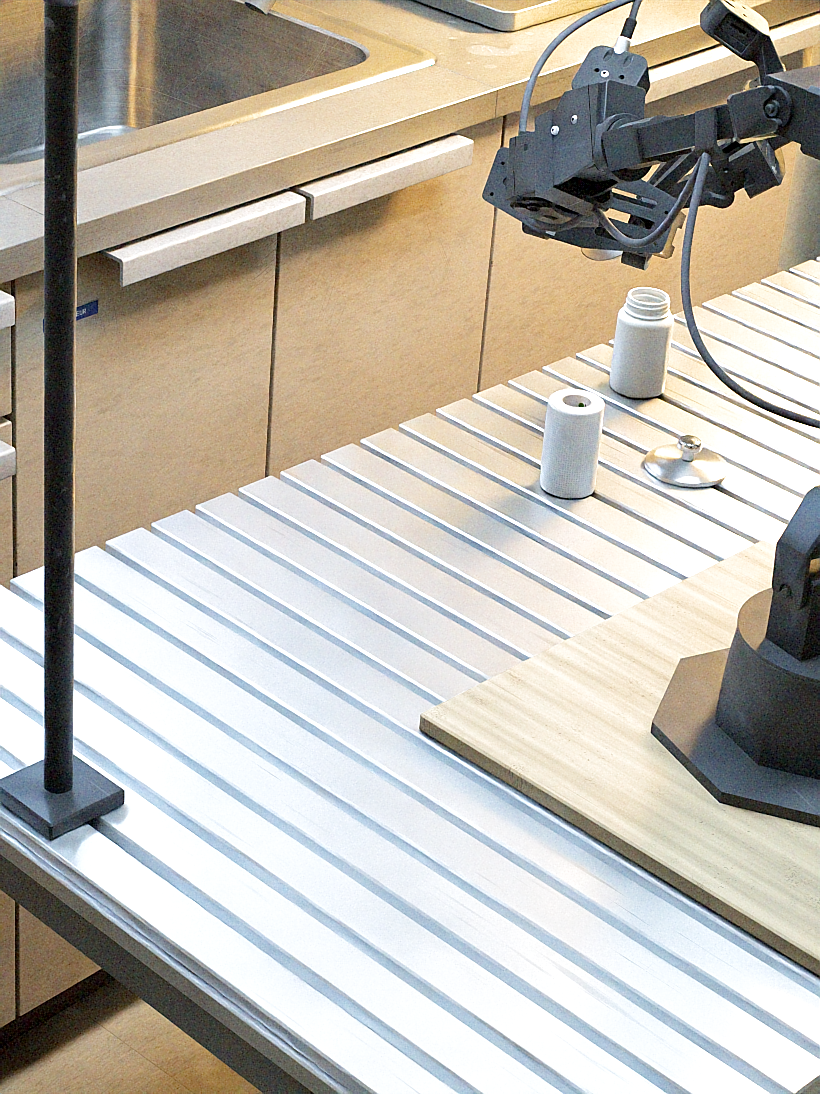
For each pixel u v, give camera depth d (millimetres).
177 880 1530
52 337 1412
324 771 1632
